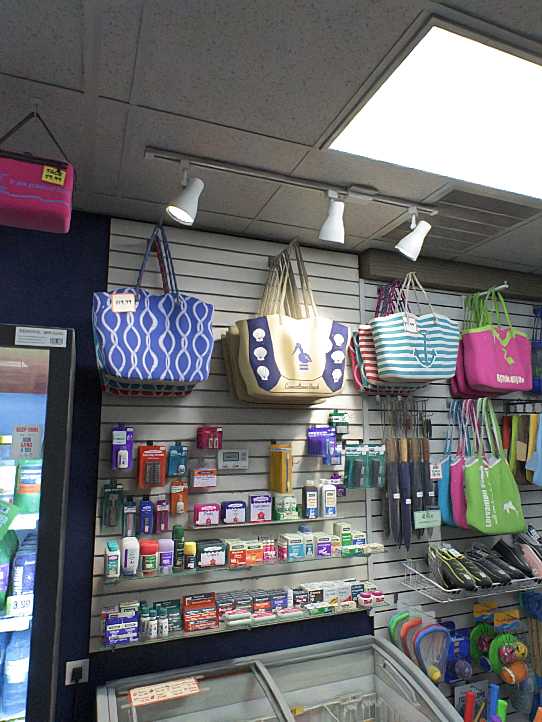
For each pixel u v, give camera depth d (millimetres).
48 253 2056
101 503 1978
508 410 2851
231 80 1351
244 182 1904
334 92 1400
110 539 1971
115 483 2006
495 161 1742
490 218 2235
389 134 1583
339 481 2350
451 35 1189
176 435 2127
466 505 2432
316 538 2138
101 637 1910
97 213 2154
